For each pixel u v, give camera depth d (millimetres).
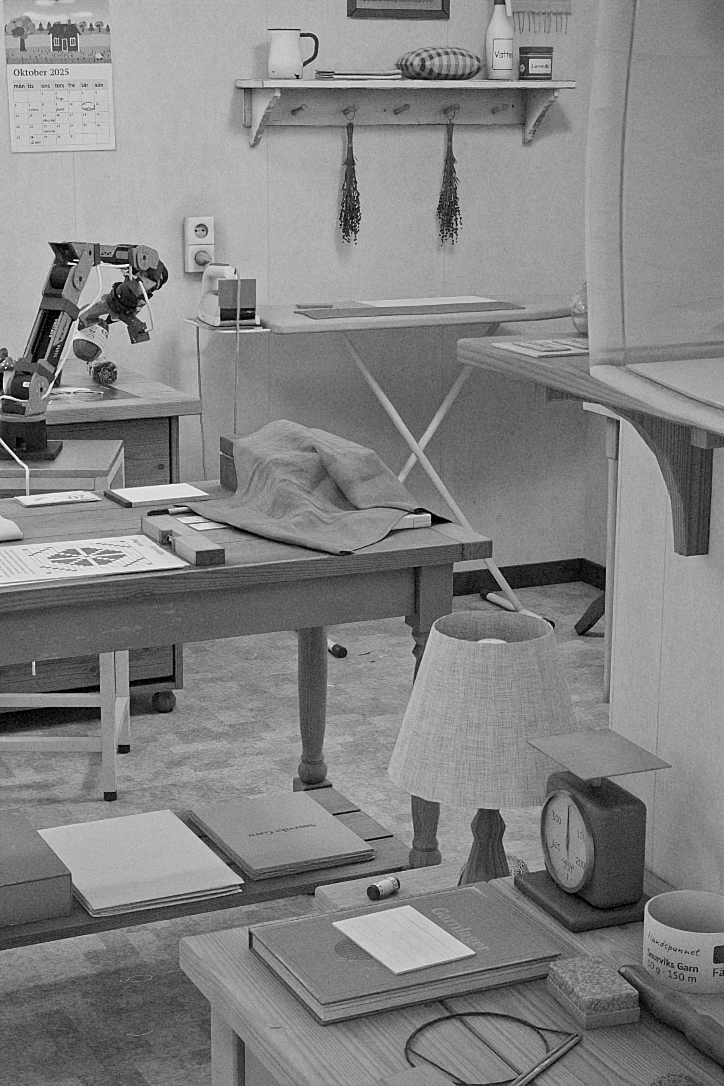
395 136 5341
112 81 4977
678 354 1159
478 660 1860
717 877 1712
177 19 5014
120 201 5052
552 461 5780
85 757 4367
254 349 5299
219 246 5194
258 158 5187
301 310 5101
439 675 1881
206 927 3506
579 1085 1411
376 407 5494
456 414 5608
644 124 1123
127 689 4356
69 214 5003
